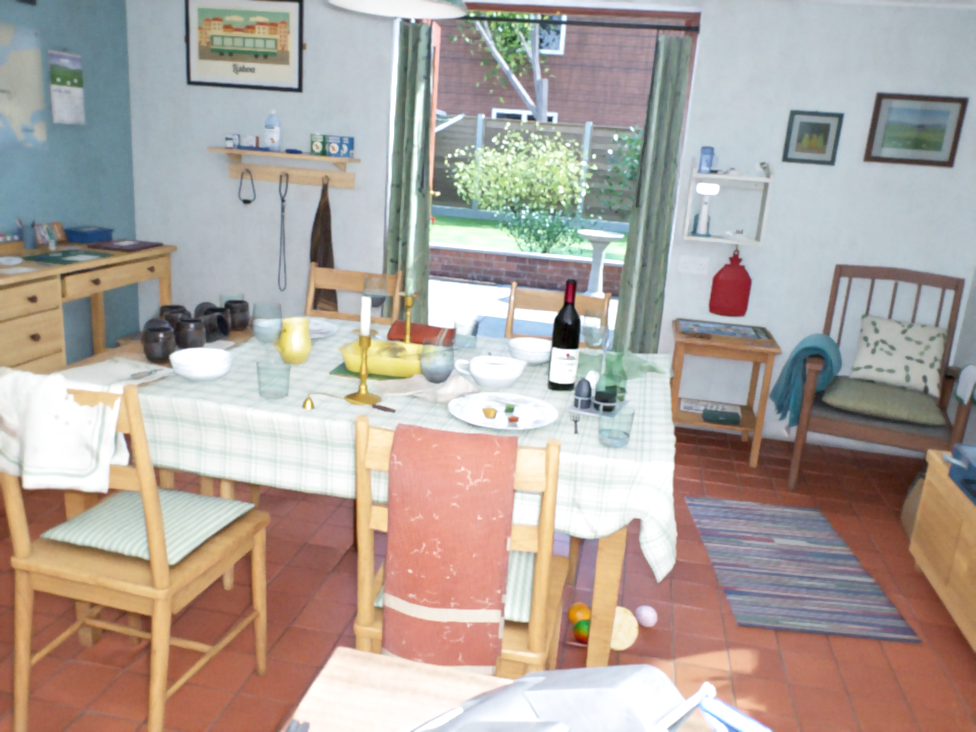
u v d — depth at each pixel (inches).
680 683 87.24
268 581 100.81
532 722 13.71
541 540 56.84
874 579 112.71
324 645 89.08
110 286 148.89
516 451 53.79
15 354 126.81
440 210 607.80
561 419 76.35
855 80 148.16
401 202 169.65
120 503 75.91
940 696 88.43
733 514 129.34
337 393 79.60
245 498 122.67
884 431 133.80
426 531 54.98
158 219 181.77
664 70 155.49
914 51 145.22
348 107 167.33
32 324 129.60
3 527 108.93
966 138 147.00
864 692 88.11
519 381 88.23
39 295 130.34
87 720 75.51
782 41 148.90
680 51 157.07
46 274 130.21
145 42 172.31
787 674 90.24
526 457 54.40
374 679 37.46
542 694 15.56
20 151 147.55
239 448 73.68
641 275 168.52
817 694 87.17
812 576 111.65
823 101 150.01
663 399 83.82
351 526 116.44
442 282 321.25
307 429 71.15
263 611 81.25
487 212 601.34
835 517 131.80
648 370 94.59
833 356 139.17
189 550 69.27
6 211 146.02
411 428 54.84
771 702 85.30
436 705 36.05
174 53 171.68
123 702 78.15
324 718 34.74
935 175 149.43
